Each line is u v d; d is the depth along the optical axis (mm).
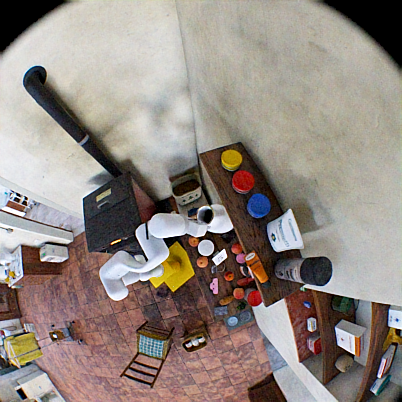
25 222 1121
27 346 817
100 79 392
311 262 241
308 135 211
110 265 481
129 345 1680
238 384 1413
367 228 149
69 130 508
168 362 1592
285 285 400
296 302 599
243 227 448
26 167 539
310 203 302
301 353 526
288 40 72
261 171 474
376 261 133
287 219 316
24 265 1215
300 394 734
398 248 79
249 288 972
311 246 350
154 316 1747
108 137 799
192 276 1809
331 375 263
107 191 1006
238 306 934
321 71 82
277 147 330
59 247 1854
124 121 743
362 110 67
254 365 1469
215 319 977
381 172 88
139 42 274
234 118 453
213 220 700
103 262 1950
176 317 1724
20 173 530
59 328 1688
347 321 295
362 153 111
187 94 710
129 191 998
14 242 1104
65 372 1555
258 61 176
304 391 743
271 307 883
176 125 953
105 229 954
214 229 748
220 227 731
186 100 757
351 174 153
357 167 134
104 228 962
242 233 444
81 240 2060
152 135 965
